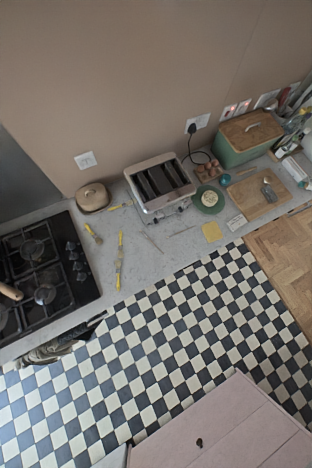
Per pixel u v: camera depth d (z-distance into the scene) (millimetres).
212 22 588
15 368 888
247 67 812
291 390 1564
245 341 1662
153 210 835
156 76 655
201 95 828
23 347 784
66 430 1375
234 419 1130
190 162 1167
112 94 638
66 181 901
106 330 1609
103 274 905
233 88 883
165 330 1643
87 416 1411
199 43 626
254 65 821
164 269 935
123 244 962
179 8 517
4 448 1319
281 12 666
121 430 1398
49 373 1480
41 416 1391
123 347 1577
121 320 1643
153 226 1007
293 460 801
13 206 884
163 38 563
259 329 1704
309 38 834
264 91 1012
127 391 1479
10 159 673
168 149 1062
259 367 1602
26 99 534
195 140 1110
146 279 912
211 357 1600
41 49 459
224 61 732
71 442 1356
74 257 881
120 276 908
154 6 488
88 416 1411
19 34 421
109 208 1015
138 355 1565
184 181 935
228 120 1056
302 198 1140
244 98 985
